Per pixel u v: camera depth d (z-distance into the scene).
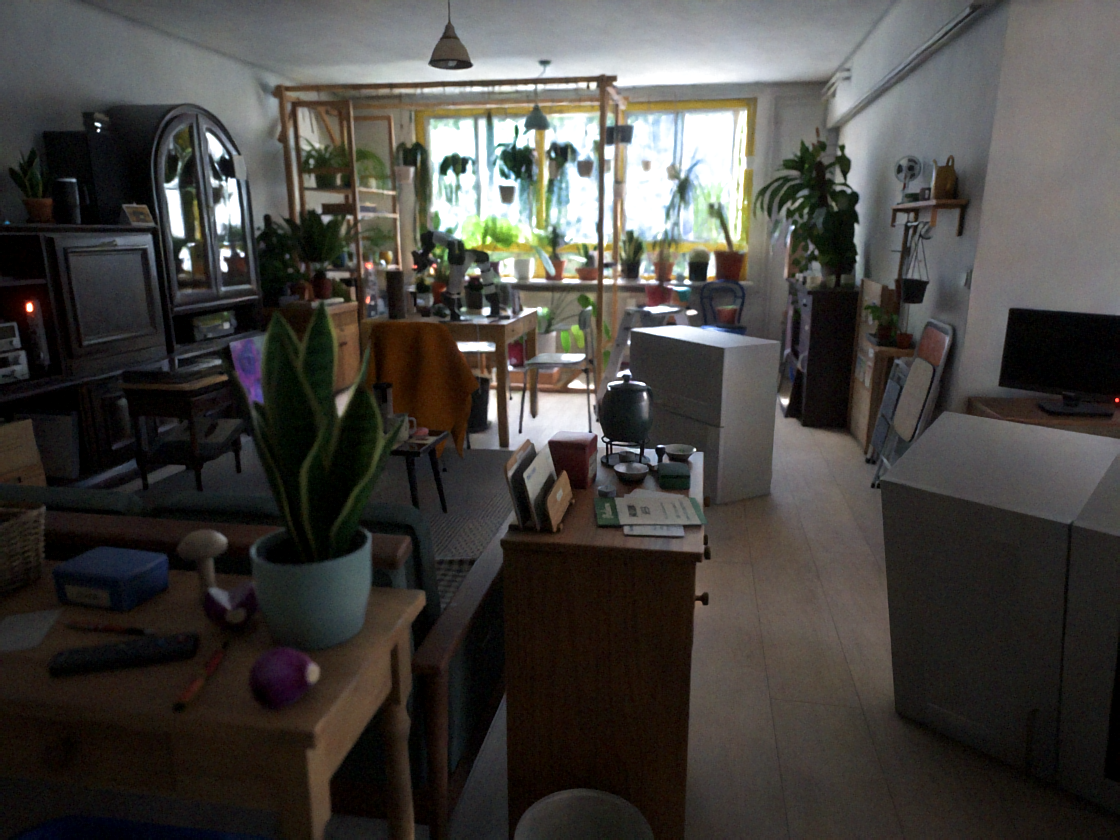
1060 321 2.944
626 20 4.574
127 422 4.017
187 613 1.117
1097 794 1.772
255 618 1.101
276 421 0.982
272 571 0.973
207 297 4.743
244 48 5.318
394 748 1.201
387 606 1.134
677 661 1.399
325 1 4.210
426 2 4.217
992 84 3.026
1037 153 2.997
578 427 5.124
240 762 0.916
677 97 6.726
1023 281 3.112
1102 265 3.050
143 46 4.727
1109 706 1.642
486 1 4.195
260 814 1.748
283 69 6.003
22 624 1.088
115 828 1.371
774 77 6.309
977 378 3.231
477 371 7.146
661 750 1.450
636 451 1.941
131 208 4.102
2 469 3.367
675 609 1.375
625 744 1.461
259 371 5.066
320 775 0.922
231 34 4.940
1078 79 2.917
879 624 2.576
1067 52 2.903
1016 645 1.741
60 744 0.957
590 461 1.659
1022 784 1.846
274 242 5.943
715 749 1.958
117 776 0.953
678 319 5.337
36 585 1.208
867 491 3.875
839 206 4.933
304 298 6.258
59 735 0.954
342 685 0.939
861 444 4.665
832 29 4.810
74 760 0.959
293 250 5.944
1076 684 1.673
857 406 4.831
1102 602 1.542
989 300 3.151
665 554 1.345
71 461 3.715
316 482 0.976
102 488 3.847
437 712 1.351
